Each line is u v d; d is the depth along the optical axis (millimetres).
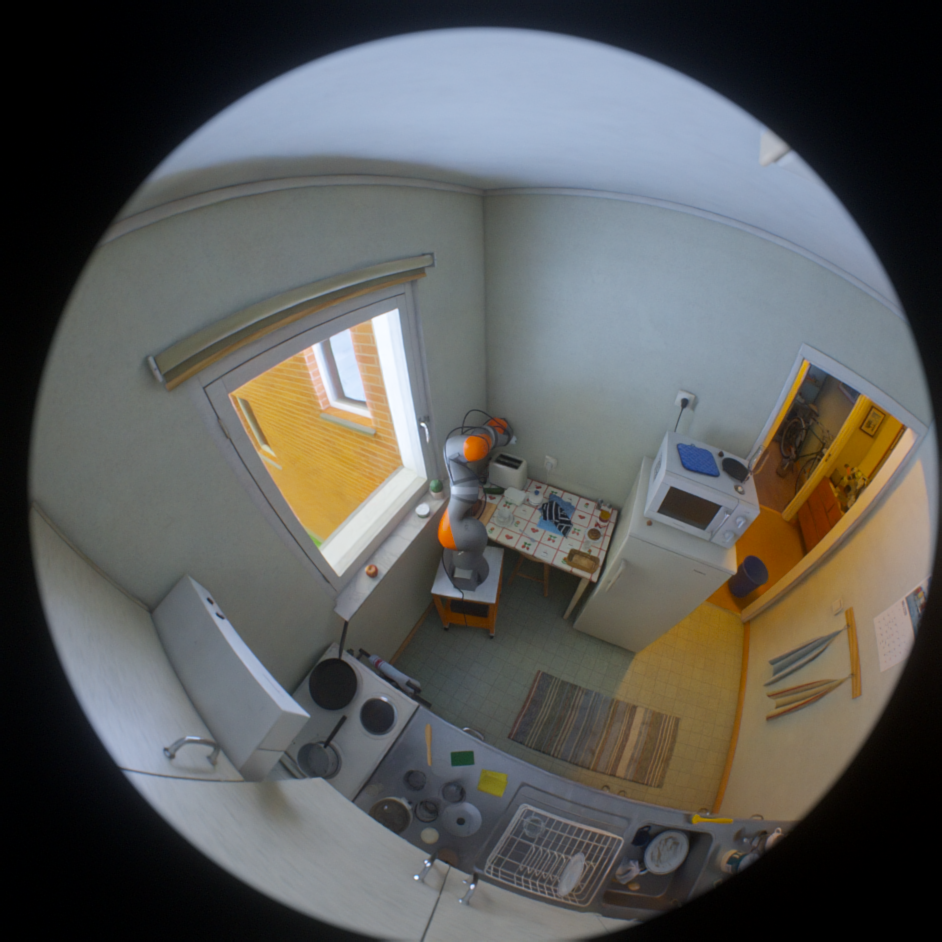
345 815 373
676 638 1965
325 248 640
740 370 1048
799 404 3221
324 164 415
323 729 937
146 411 400
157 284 315
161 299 339
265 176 358
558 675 1874
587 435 1741
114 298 241
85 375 242
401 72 143
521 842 649
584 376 1513
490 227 1187
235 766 286
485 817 727
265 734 343
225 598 711
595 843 605
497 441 1637
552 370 1584
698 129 193
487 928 164
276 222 480
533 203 1023
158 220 237
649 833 670
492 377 1805
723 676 1676
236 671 412
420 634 2111
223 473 636
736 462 1100
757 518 2734
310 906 103
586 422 1688
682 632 1992
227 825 152
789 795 562
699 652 1853
